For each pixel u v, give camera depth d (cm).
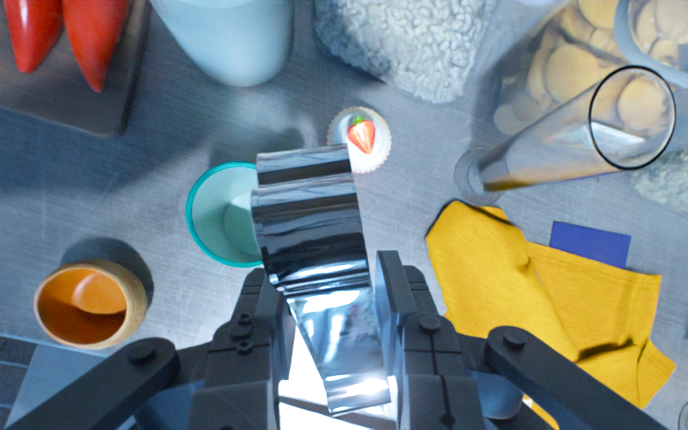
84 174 39.3
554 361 8.1
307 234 7.9
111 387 7.0
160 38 39.3
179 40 34.5
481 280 48.0
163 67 39.6
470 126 46.7
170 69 39.8
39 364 47.0
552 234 50.1
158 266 41.6
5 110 37.5
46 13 34.0
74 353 47.6
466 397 6.5
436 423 6.0
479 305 48.7
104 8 33.6
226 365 7.6
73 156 38.9
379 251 12.2
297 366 45.7
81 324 39.6
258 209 7.8
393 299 10.0
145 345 7.8
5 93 36.0
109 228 40.2
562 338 48.9
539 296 46.4
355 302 10.1
